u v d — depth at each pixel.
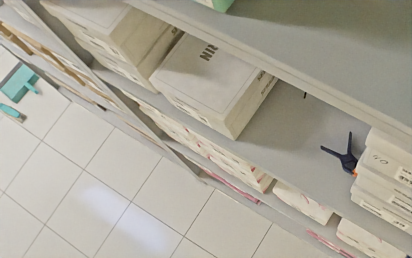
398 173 0.488
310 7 0.345
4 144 1.883
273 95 0.803
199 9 0.349
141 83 0.793
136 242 1.716
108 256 1.701
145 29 0.680
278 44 0.335
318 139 0.771
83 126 1.893
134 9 0.627
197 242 1.707
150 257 1.694
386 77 0.322
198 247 1.701
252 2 0.349
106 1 0.625
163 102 0.808
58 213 1.767
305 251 1.681
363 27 0.337
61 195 1.792
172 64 0.709
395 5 0.343
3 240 1.737
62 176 1.820
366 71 0.324
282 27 0.340
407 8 0.342
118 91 0.974
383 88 0.319
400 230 0.714
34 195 1.797
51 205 1.779
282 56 0.331
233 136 0.755
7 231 1.749
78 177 1.816
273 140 0.774
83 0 0.628
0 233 1.748
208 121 0.744
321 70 0.326
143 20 0.664
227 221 1.730
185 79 0.698
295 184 0.746
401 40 0.332
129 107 1.045
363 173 0.546
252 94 0.733
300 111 0.790
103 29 0.608
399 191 0.528
